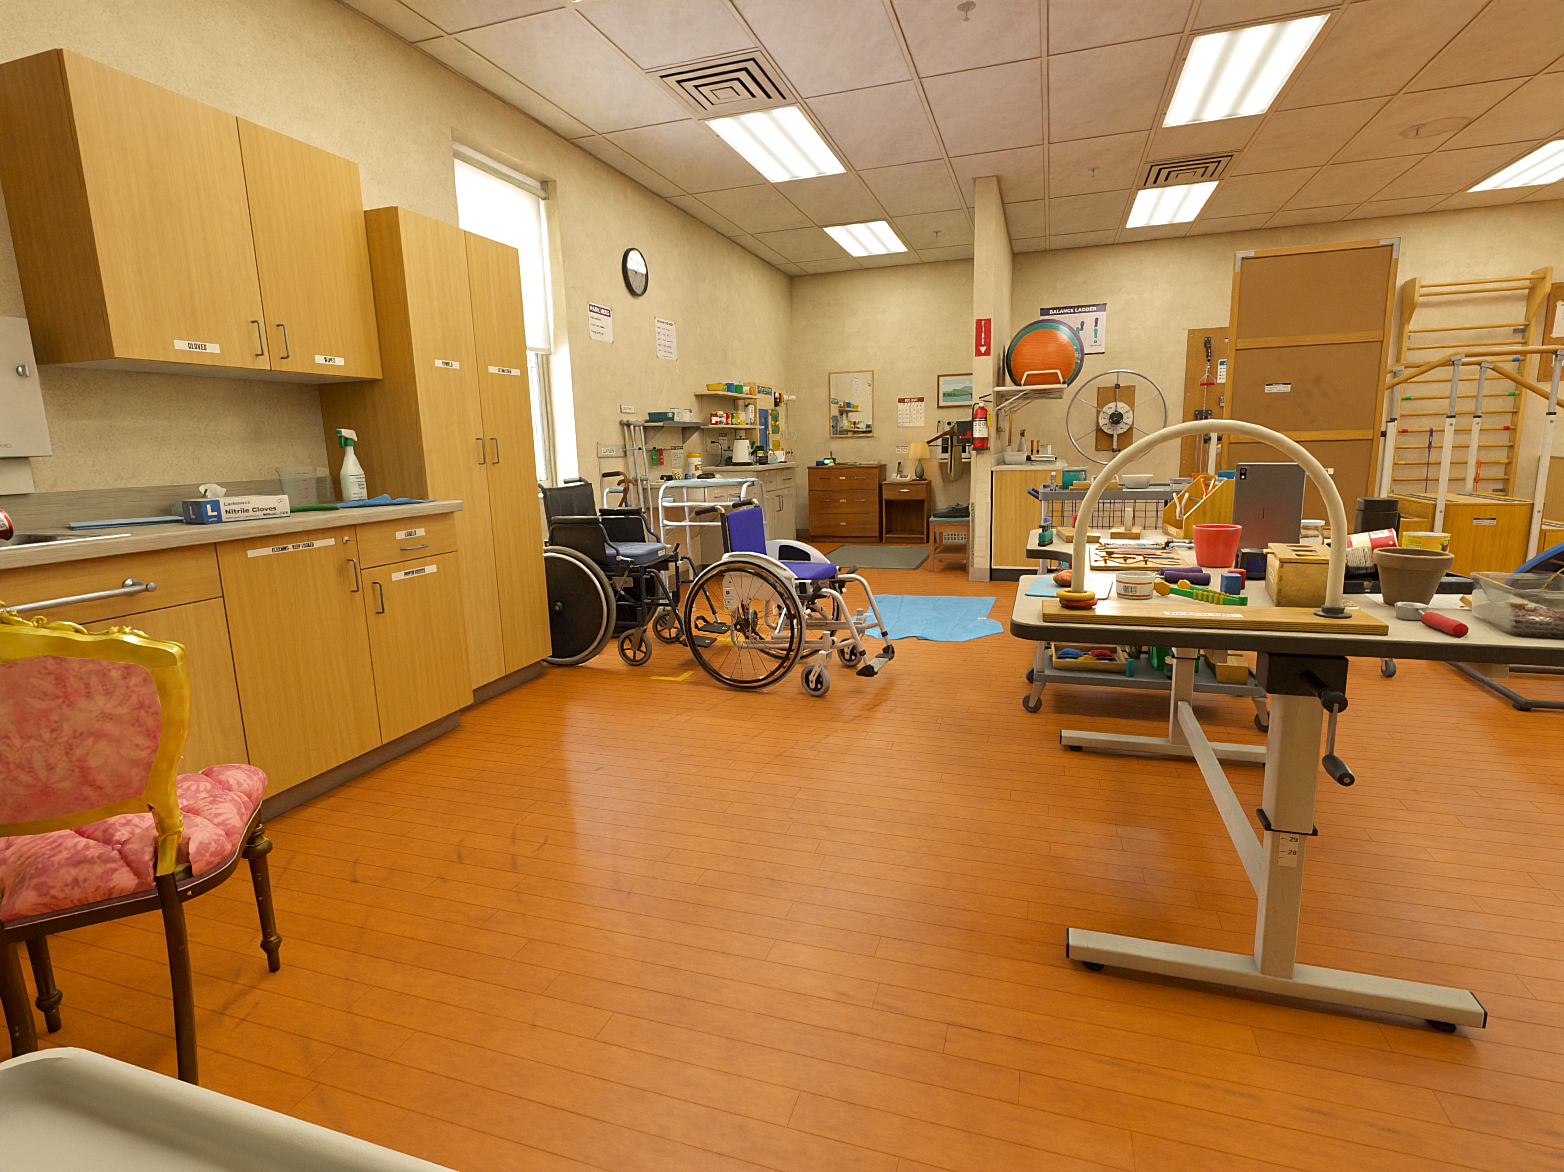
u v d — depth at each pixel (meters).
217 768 1.555
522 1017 1.529
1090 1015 1.490
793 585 3.368
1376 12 3.460
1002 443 7.160
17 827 1.182
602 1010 1.541
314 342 2.713
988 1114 1.279
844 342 8.533
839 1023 1.488
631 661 3.952
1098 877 1.952
